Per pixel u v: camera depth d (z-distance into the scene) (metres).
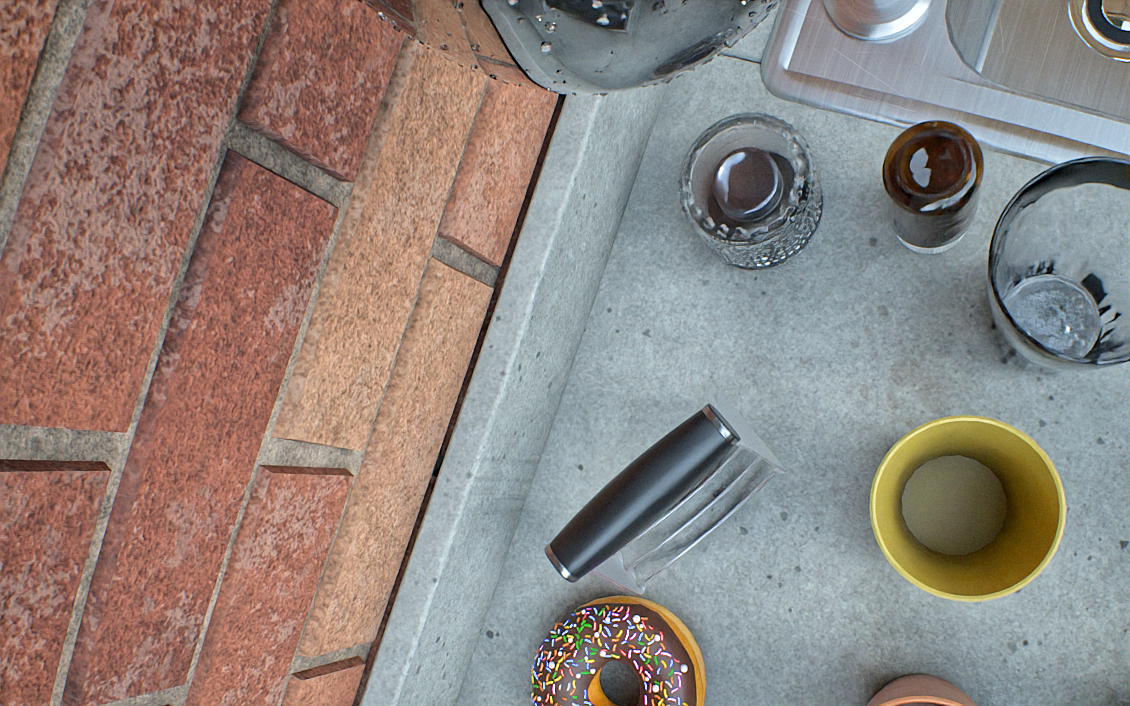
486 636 0.614
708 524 0.578
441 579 0.532
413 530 0.552
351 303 0.417
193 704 0.409
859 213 0.565
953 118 0.550
